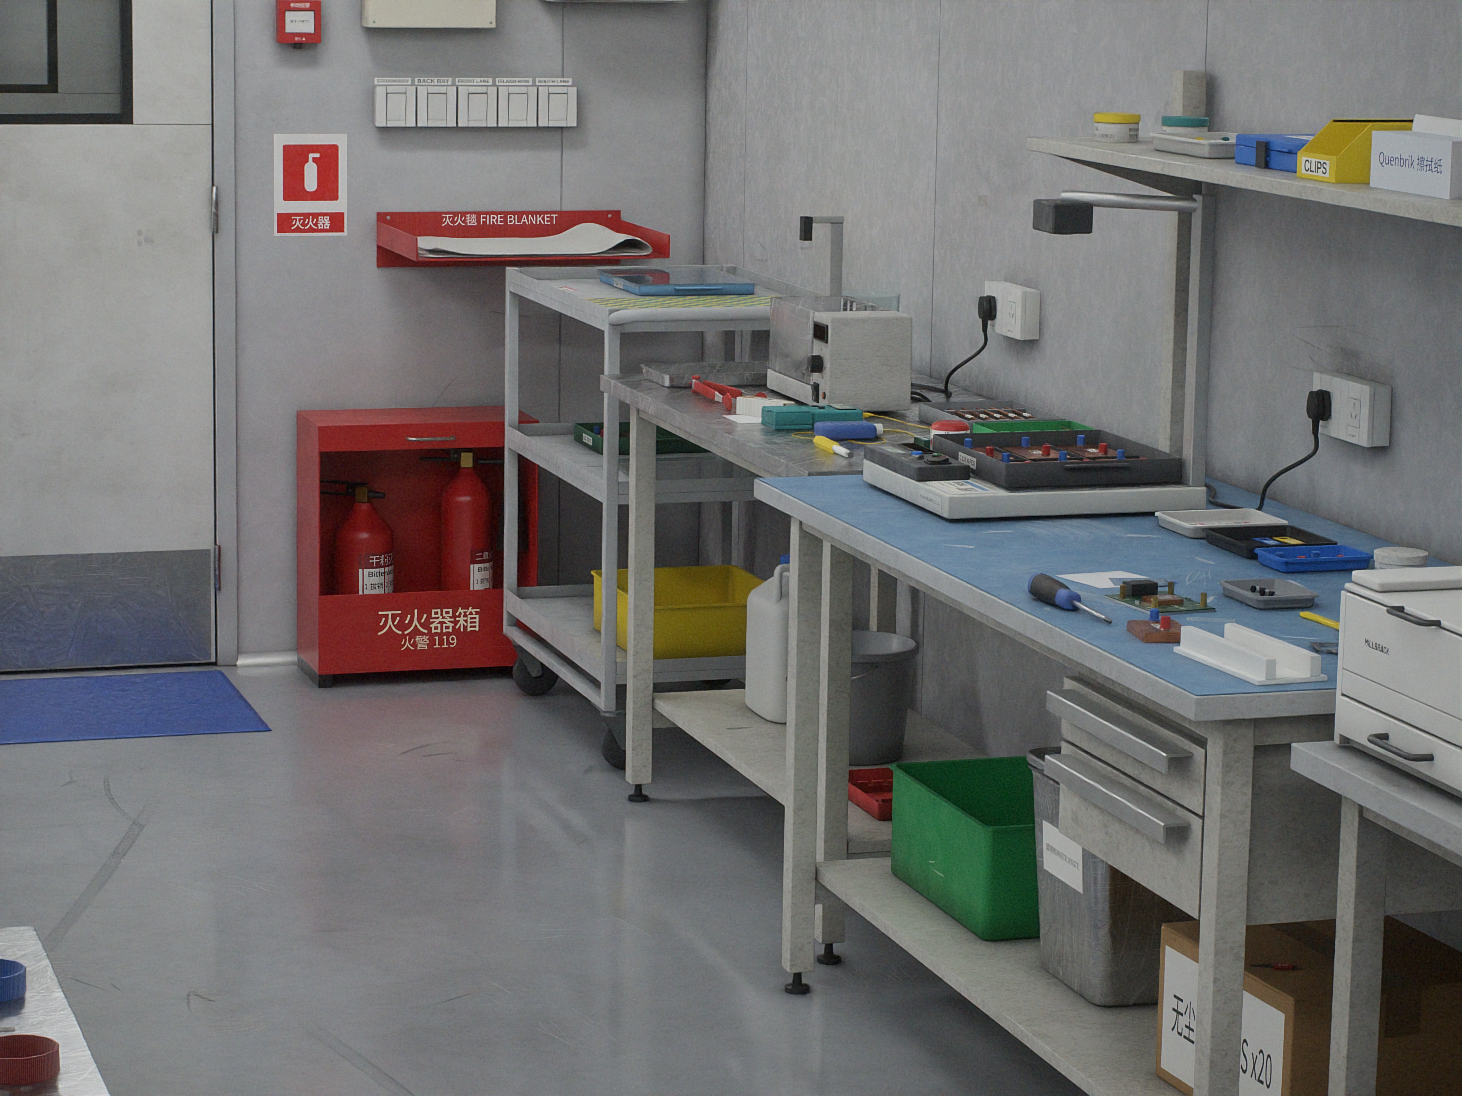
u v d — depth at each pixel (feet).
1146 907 16.085
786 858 18.459
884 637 21.093
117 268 25.540
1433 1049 14.353
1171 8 18.837
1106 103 19.678
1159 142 17.136
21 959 9.958
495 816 22.031
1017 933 17.185
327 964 18.897
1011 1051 17.650
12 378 25.449
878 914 17.595
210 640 26.184
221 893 20.214
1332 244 17.202
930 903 17.807
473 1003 18.270
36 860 20.839
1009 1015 16.017
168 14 25.351
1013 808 18.507
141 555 25.930
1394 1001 14.251
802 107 24.542
